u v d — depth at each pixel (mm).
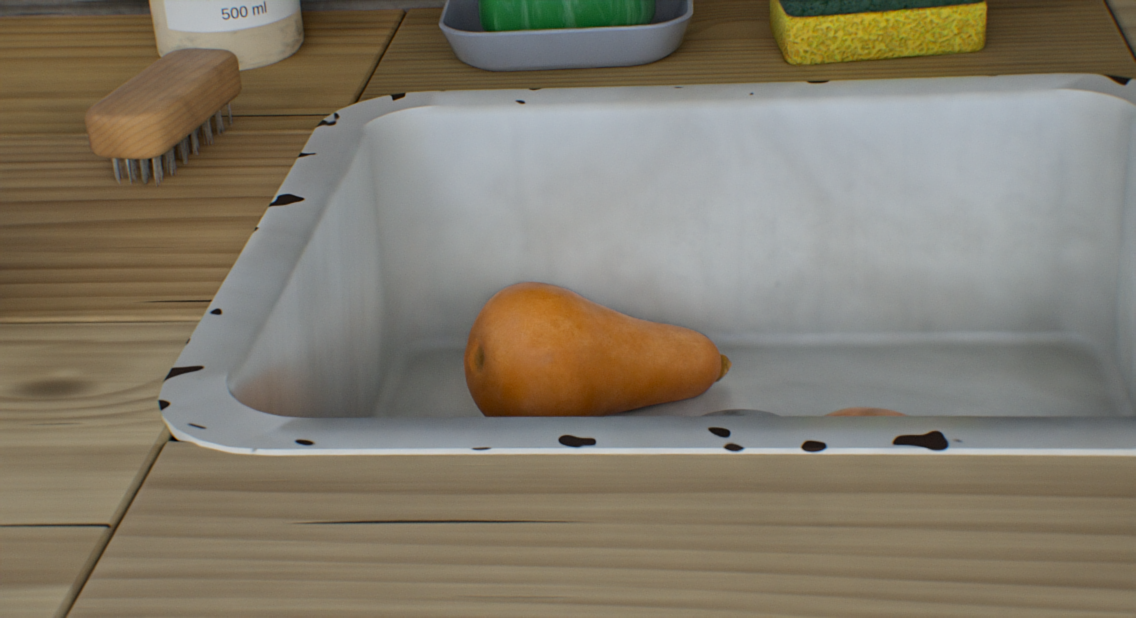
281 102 928
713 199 907
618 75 934
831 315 926
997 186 890
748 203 906
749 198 905
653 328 867
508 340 828
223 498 595
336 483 599
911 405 871
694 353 870
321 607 539
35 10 1087
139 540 577
